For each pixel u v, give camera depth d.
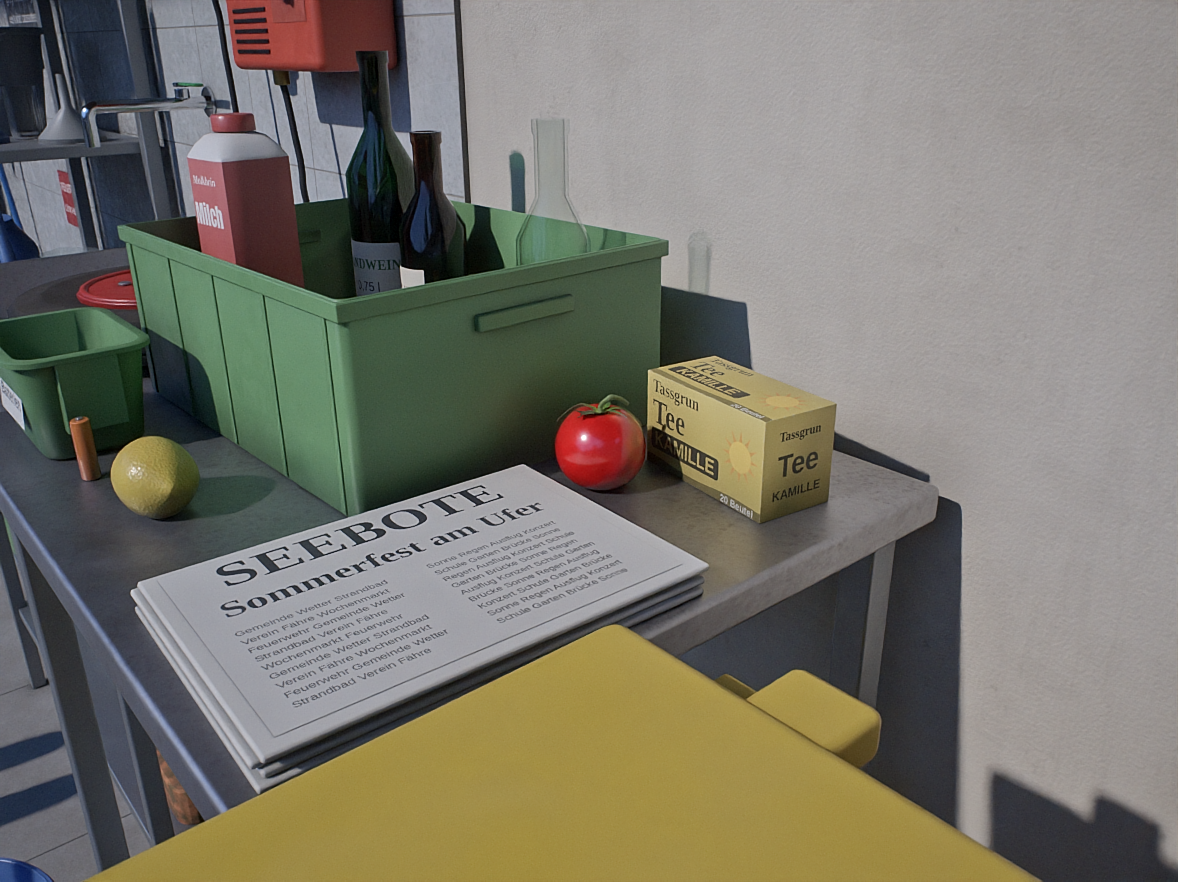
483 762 0.399
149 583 0.575
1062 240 0.650
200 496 0.731
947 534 0.776
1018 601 0.743
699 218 0.895
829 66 0.752
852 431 0.822
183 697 0.506
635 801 0.378
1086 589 0.699
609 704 0.433
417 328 0.666
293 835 0.363
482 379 0.716
